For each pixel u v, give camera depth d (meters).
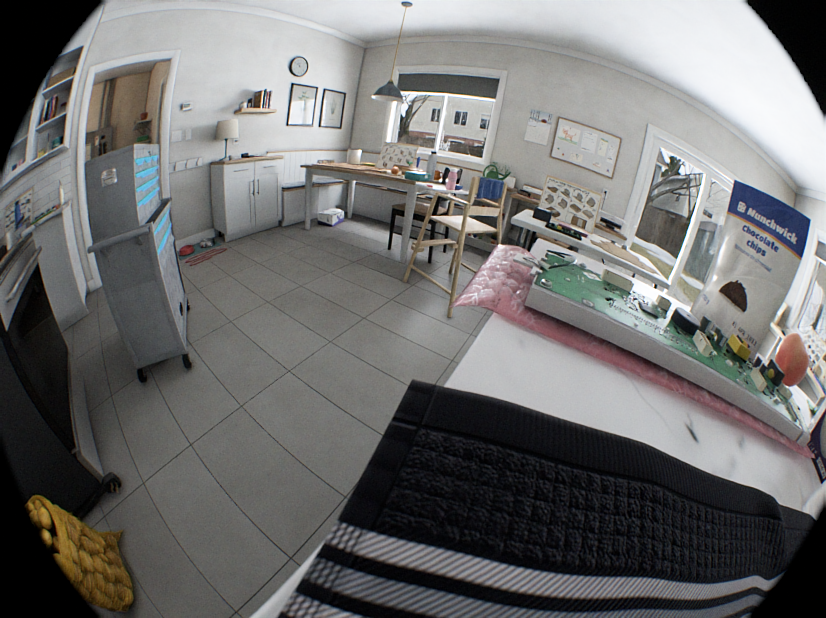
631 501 0.061
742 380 0.099
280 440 0.930
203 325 1.356
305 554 0.593
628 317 0.140
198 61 1.266
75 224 0.881
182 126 1.570
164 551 0.368
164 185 1.699
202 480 0.672
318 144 3.295
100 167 0.410
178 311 1.112
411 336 1.649
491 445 0.081
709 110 1.296
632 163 2.222
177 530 0.465
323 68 2.625
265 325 1.487
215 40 1.248
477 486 0.069
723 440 0.083
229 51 1.478
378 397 1.225
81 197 0.850
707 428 0.092
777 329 1.048
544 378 0.118
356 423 1.085
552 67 2.140
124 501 0.409
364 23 2.154
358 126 3.613
